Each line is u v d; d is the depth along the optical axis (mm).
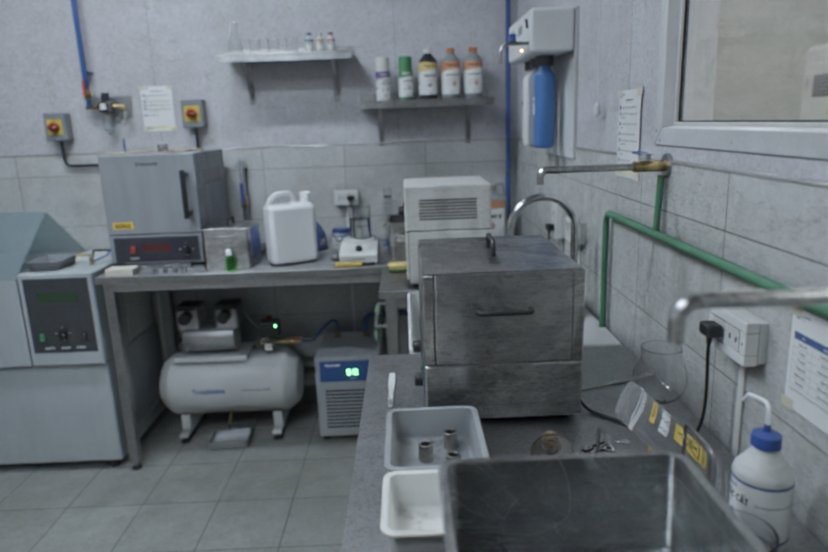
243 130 3081
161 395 2998
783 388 941
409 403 1325
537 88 2106
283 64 3015
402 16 2976
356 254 2638
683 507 738
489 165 3141
